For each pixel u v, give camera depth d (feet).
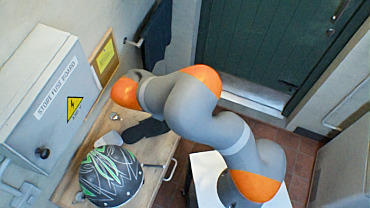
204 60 7.997
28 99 2.410
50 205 4.337
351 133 6.360
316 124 7.673
